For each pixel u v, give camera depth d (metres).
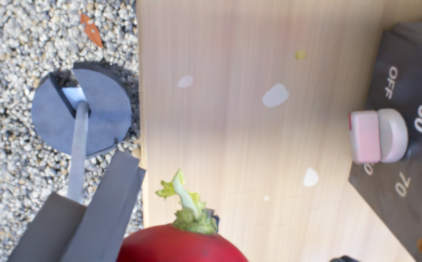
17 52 0.907
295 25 0.247
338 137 0.291
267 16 0.242
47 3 0.868
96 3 0.890
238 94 0.261
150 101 0.252
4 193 1.059
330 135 0.289
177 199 0.290
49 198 0.076
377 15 0.254
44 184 1.066
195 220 0.095
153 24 0.232
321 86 0.270
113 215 0.068
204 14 0.234
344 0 0.246
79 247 0.060
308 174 0.302
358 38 0.259
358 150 0.222
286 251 0.334
